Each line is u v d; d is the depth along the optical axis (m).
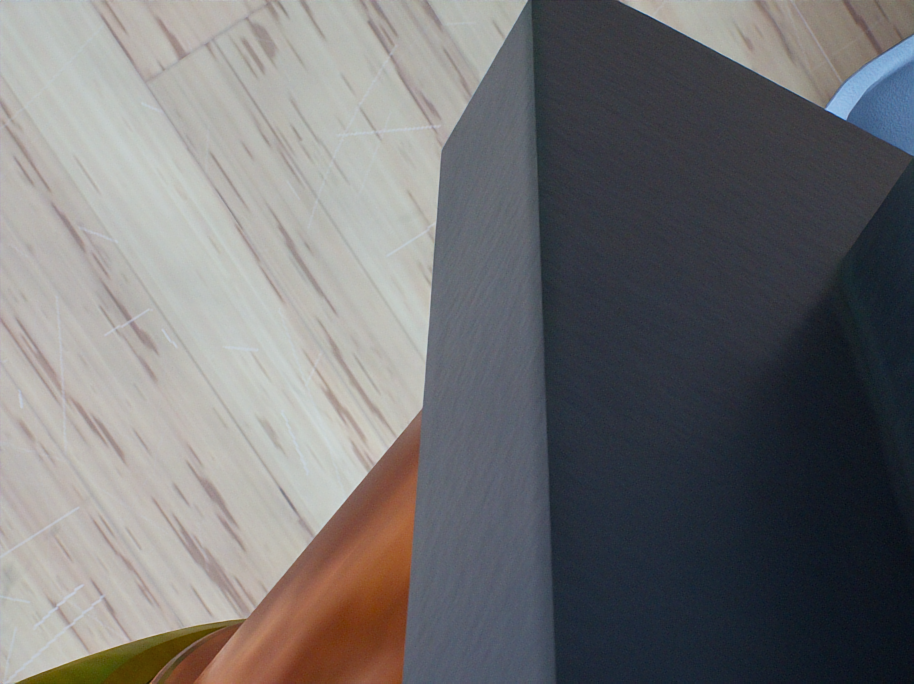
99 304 0.325
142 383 0.328
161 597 0.333
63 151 0.322
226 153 0.322
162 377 0.328
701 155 0.052
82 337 0.326
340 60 0.320
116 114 0.321
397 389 0.329
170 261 0.325
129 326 0.326
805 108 0.061
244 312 0.326
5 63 0.319
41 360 0.327
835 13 0.321
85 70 0.320
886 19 0.321
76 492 0.330
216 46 0.319
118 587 0.333
